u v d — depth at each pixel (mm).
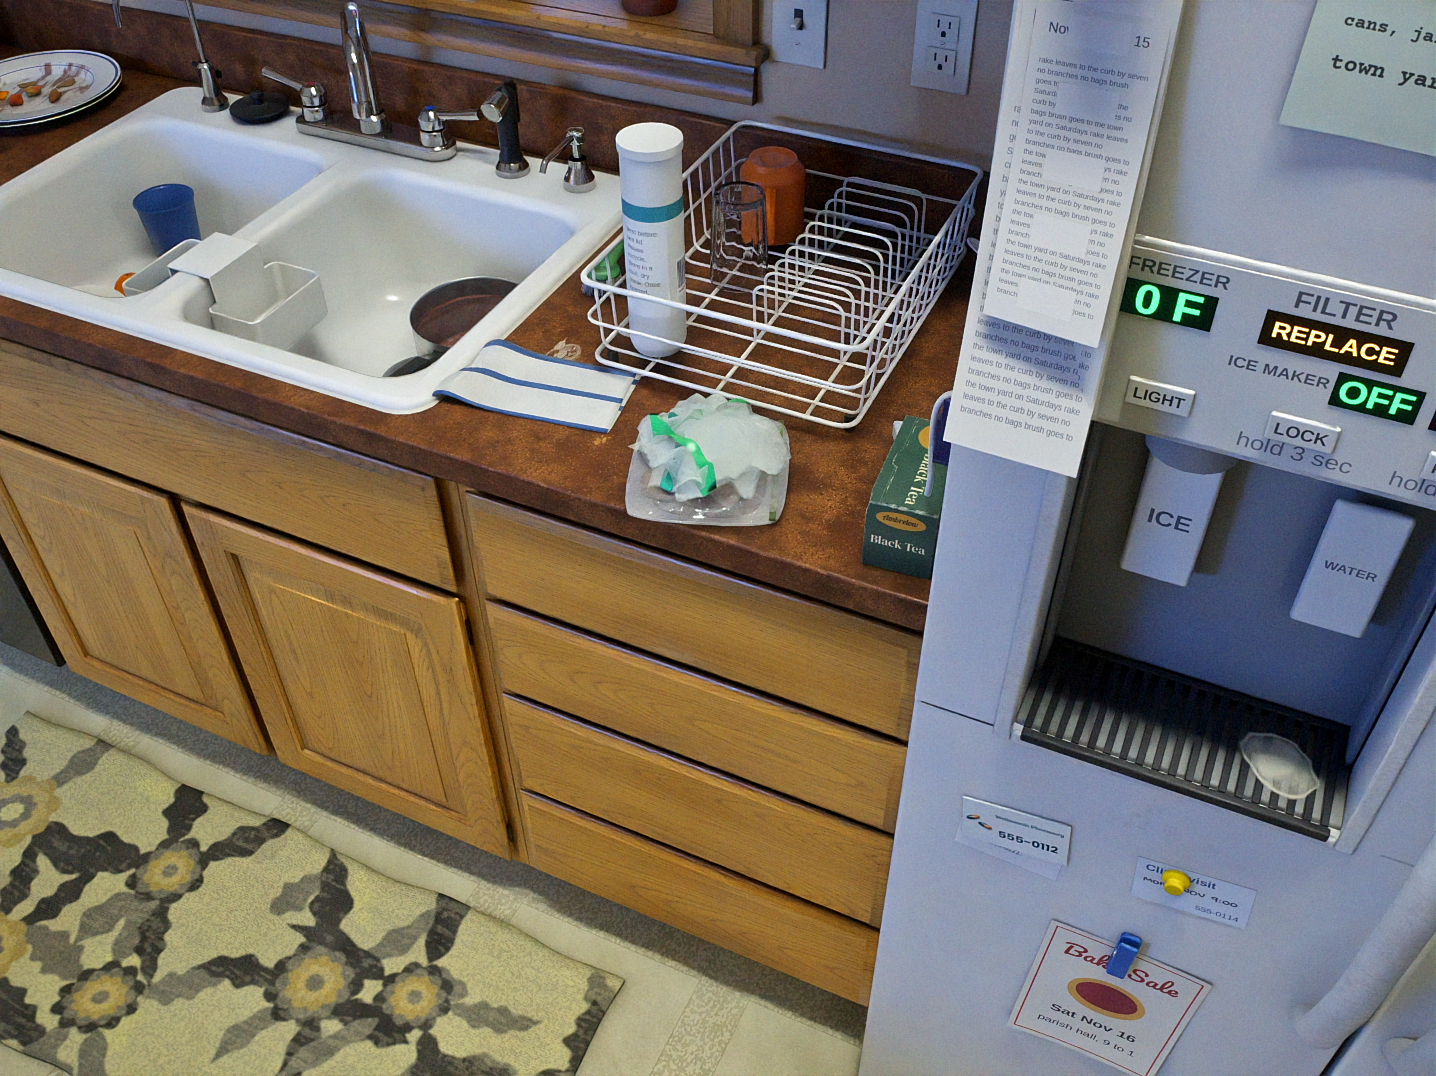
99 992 1865
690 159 1721
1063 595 996
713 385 1419
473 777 1775
